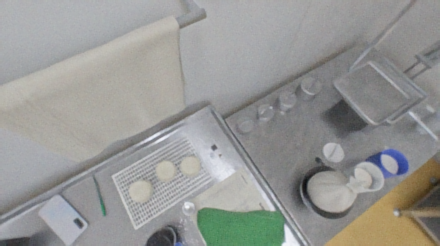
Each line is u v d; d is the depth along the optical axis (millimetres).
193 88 792
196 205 735
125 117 519
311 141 1046
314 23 893
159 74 466
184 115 930
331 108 1122
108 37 448
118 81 412
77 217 706
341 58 1259
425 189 1599
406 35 1486
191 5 411
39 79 332
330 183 776
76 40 417
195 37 585
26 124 374
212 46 655
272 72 1073
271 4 646
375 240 1457
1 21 331
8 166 597
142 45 379
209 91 877
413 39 1462
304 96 1107
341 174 808
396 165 933
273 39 818
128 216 718
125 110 498
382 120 519
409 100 550
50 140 439
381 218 1514
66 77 346
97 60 355
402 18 1457
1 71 389
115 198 740
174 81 507
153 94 511
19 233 693
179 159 799
